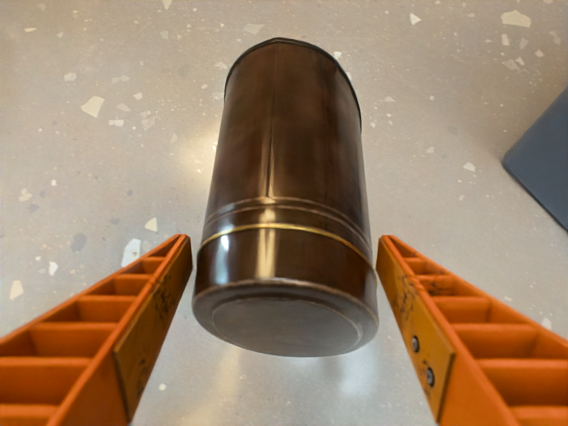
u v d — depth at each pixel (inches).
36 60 14.06
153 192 12.29
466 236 11.62
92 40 14.30
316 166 4.95
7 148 12.91
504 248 11.48
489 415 2.43
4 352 2.95
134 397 3.24
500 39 13.95
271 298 4.23
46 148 12.88
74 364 2.71
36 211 12.16
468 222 11.76
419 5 14.53
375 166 12.43
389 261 4.60
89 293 3.67
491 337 3.15
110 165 12.63
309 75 5.84
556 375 2.74
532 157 10.89
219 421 10.15
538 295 11.03
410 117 12.98
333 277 4.26
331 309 4.50
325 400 10.26
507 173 12.26
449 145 12.62
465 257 11.42
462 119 12.92
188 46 14.13
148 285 3.78
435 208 11.93
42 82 13.74
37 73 13.87
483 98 13.17
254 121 5.34
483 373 2.62
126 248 11.71
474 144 12.61
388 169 12.39
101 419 2.74
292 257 4.17
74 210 12.14
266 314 4.75
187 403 10.30
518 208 11.88
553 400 2.83
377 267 5.19
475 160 12.43
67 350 3.21
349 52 13.90
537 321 10.80
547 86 13.27
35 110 13.37
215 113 13.19
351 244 4.78
